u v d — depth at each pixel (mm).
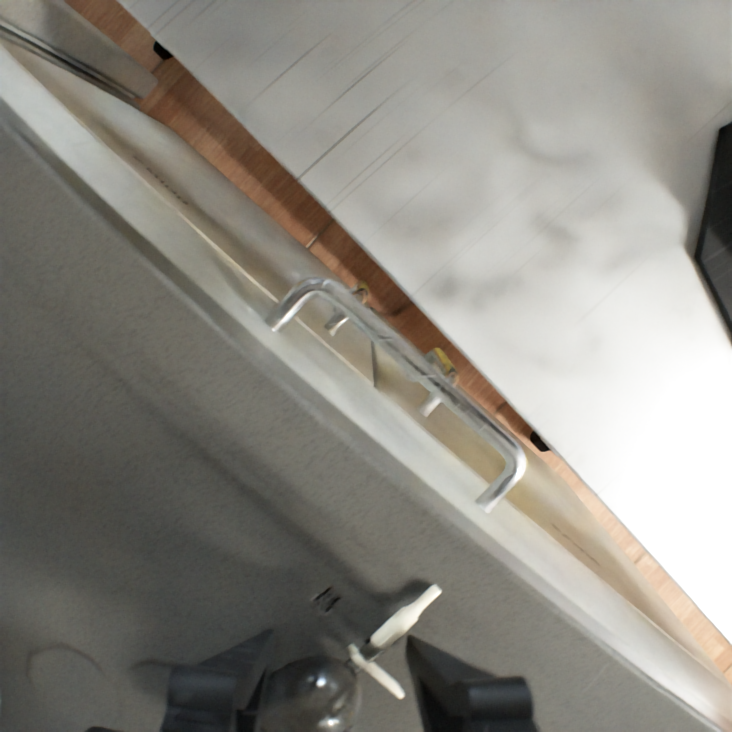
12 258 210
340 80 350
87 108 427
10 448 224
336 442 237
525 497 519
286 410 233
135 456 230
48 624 239
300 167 358
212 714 166
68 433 225
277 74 345
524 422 1137
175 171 527
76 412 224
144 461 231
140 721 253
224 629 247
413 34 348
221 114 985
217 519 238
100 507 232
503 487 348
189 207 425
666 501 421
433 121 360
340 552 245
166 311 221
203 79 341
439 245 374
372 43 347
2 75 278
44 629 240
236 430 232
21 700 246
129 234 225
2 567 232
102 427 227
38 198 207
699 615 1260
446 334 385
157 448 230
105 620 241
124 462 230
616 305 391
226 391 229
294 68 346
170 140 728
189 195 475
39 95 320
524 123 365
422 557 249
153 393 226
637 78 365
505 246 378
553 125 367
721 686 455
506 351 390
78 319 218
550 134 368
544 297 386
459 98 359
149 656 246
